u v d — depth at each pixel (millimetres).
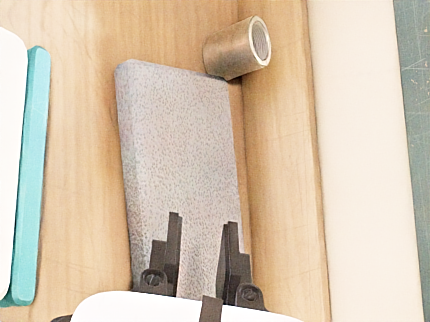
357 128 495
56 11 384
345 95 504
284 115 521
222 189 471
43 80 329
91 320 206
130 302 215
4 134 304
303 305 494
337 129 507
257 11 548
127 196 407
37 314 344
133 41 441
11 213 302
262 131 534
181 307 217
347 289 489
